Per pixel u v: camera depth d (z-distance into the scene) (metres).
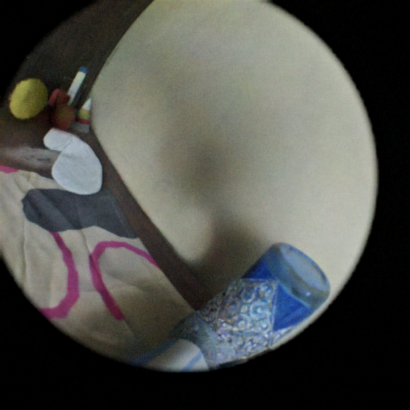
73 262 0.101
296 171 0.129
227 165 0.179
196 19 0.270
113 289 0.100
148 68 0.346
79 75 0.525
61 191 0.165
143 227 0.196
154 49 0.356
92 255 0.119
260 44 0.164
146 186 0.263
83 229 0.139
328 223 0.101
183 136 0.229
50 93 1.189
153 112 0.288
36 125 0.275
